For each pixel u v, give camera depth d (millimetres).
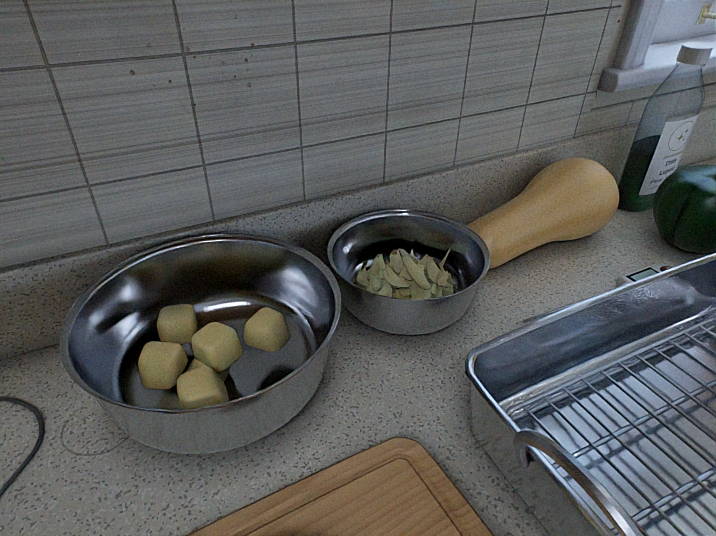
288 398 419
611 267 679
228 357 482
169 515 405
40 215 488
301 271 539
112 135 480
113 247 527
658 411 466
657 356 548
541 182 684
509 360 472
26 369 526
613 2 671
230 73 498
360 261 652
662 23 838
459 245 627
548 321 477
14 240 490
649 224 769
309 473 434
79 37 430
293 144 568
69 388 507
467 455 450
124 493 420
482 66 629
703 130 900
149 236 545
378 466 419
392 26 549
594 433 468
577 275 664
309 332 546
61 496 418
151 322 546
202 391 426
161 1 442
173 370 459
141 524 400
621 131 801
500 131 699
